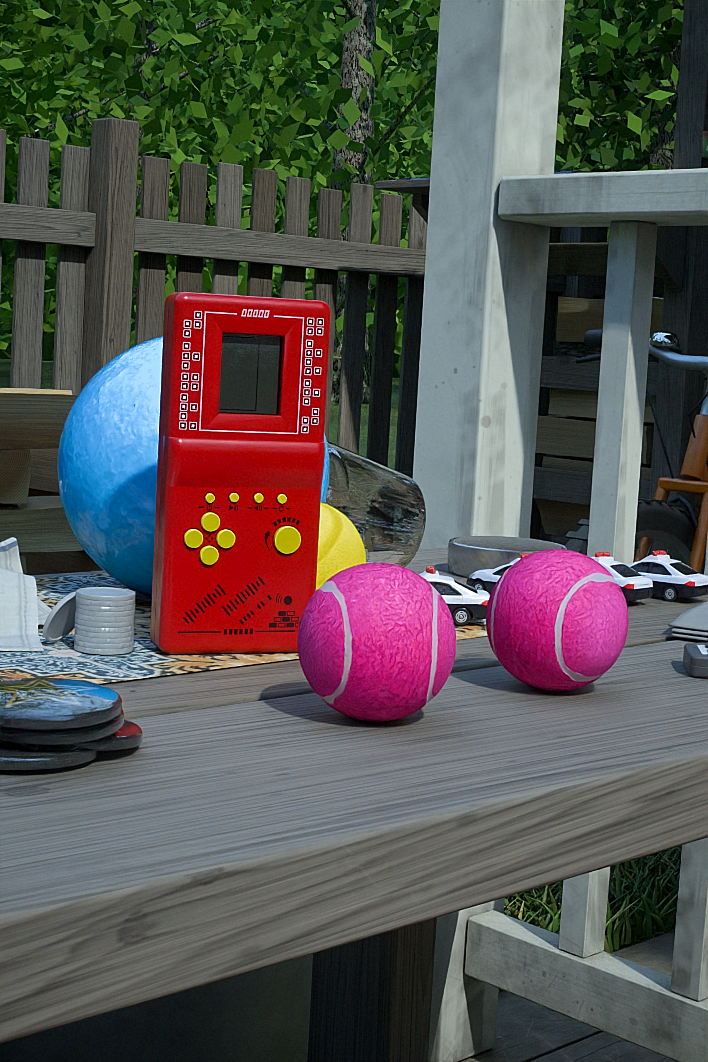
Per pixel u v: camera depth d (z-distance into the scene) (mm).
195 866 497
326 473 968
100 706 594
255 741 655
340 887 536
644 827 652
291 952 524
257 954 514
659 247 4263
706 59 4278
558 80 1594
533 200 1516
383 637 668
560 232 5475
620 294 1485
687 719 738
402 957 1175
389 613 671
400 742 666
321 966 1224
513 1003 1830
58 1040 1176
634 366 1490
